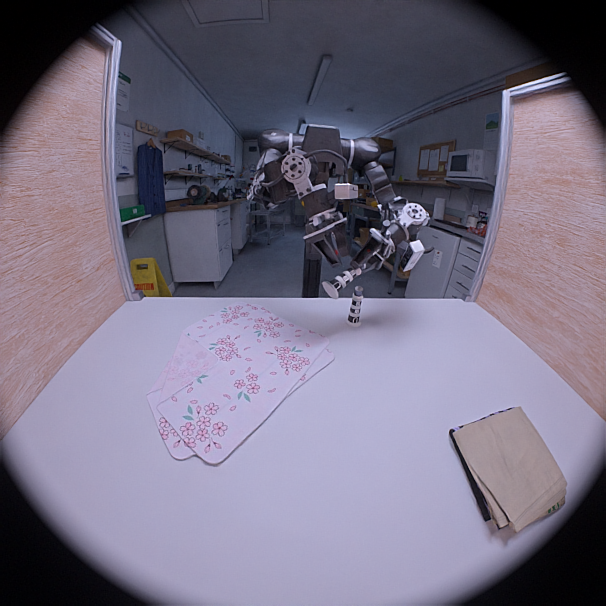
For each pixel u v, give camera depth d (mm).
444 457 225
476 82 1171
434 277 1758
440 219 1815
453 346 457
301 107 2927
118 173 1054
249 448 247
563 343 322
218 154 2974
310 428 283
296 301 623
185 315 521
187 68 1405
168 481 183
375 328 520
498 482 149
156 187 1532
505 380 342
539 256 403
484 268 625
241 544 135
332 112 3074
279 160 388
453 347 454
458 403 310
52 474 122
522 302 473
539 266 406
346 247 442
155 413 262
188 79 1578
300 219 6043
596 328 232
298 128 4213
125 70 721
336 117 3315
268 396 323
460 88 1395
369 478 214
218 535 139
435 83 1483
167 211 1792
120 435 217
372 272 3008
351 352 439
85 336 376
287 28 981
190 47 1063
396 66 1379
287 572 112
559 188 299
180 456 213
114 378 306
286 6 727
